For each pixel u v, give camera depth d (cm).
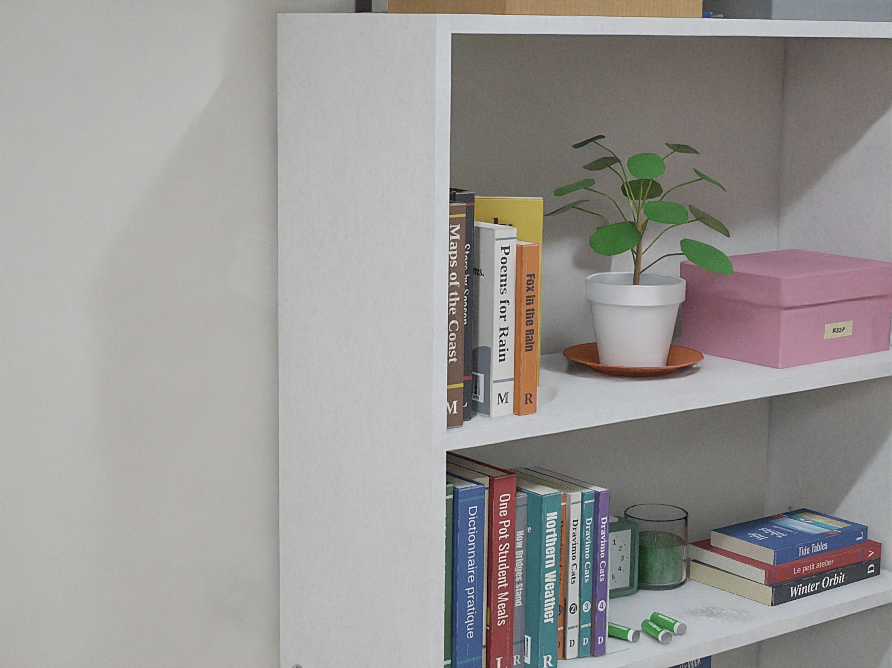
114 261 181.1
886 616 228.8
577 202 206.6
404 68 169.5
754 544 217.5
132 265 182.4
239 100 187.2
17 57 171.5
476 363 181.5
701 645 200.2
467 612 180.6
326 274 183.7
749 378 202.1
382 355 177.0
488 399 180.5
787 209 235.9
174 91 182.4
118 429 184.1
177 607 191.6
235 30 185.7
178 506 189.9
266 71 188.7
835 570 219.7
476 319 180.8
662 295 200.1
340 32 177.5
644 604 213.4
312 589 191.9
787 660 243.6
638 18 180.3
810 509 237.7
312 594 192.0
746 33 190.0
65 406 180.1
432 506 172.9
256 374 193.5
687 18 184.5
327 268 183.5
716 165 229.0
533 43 207.7
